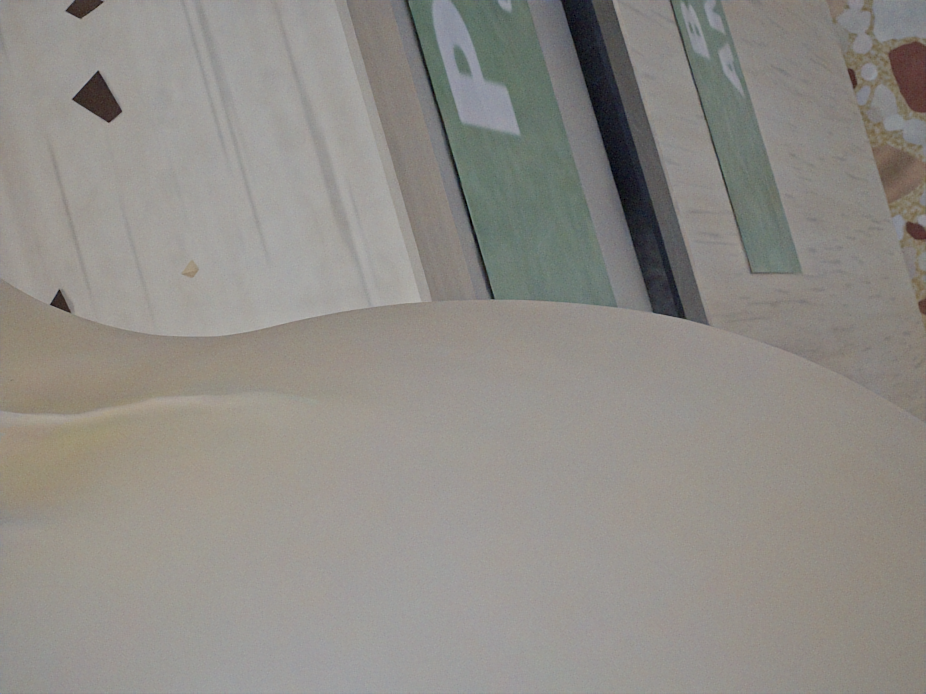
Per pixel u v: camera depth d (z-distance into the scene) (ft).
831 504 0.327
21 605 0.324
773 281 2.420
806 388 0.356
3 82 1.182
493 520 0.312
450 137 1.500
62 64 1.173
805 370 0.366
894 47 4.037
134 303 1.165
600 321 0.365
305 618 0.303
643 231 1.946
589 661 0.296
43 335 0.408
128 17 1.162
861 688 0.303
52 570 0.326
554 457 0.322
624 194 1.950
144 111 1.161
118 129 1.165
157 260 1.161
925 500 0.339
